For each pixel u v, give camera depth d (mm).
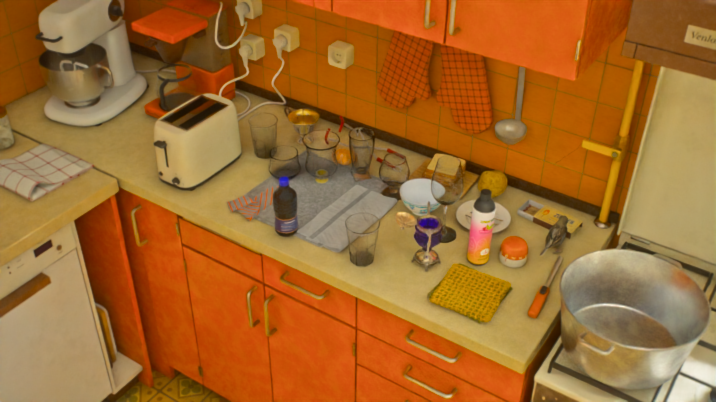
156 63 2862
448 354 1911
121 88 2639
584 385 1745
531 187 2241
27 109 2594
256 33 2562
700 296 1719
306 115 2447
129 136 2471
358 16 1870
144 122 2539
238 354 2454
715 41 1330
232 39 2636
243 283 2247
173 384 2819
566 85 2044
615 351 1611
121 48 2613
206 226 2171
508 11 1650
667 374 1666
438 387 1993
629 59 1917
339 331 2107
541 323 1849
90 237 2505
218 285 2324
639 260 1822
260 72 2639
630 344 1789
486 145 2276
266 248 2069
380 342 2034
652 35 1384
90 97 2490
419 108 2344
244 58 2548
